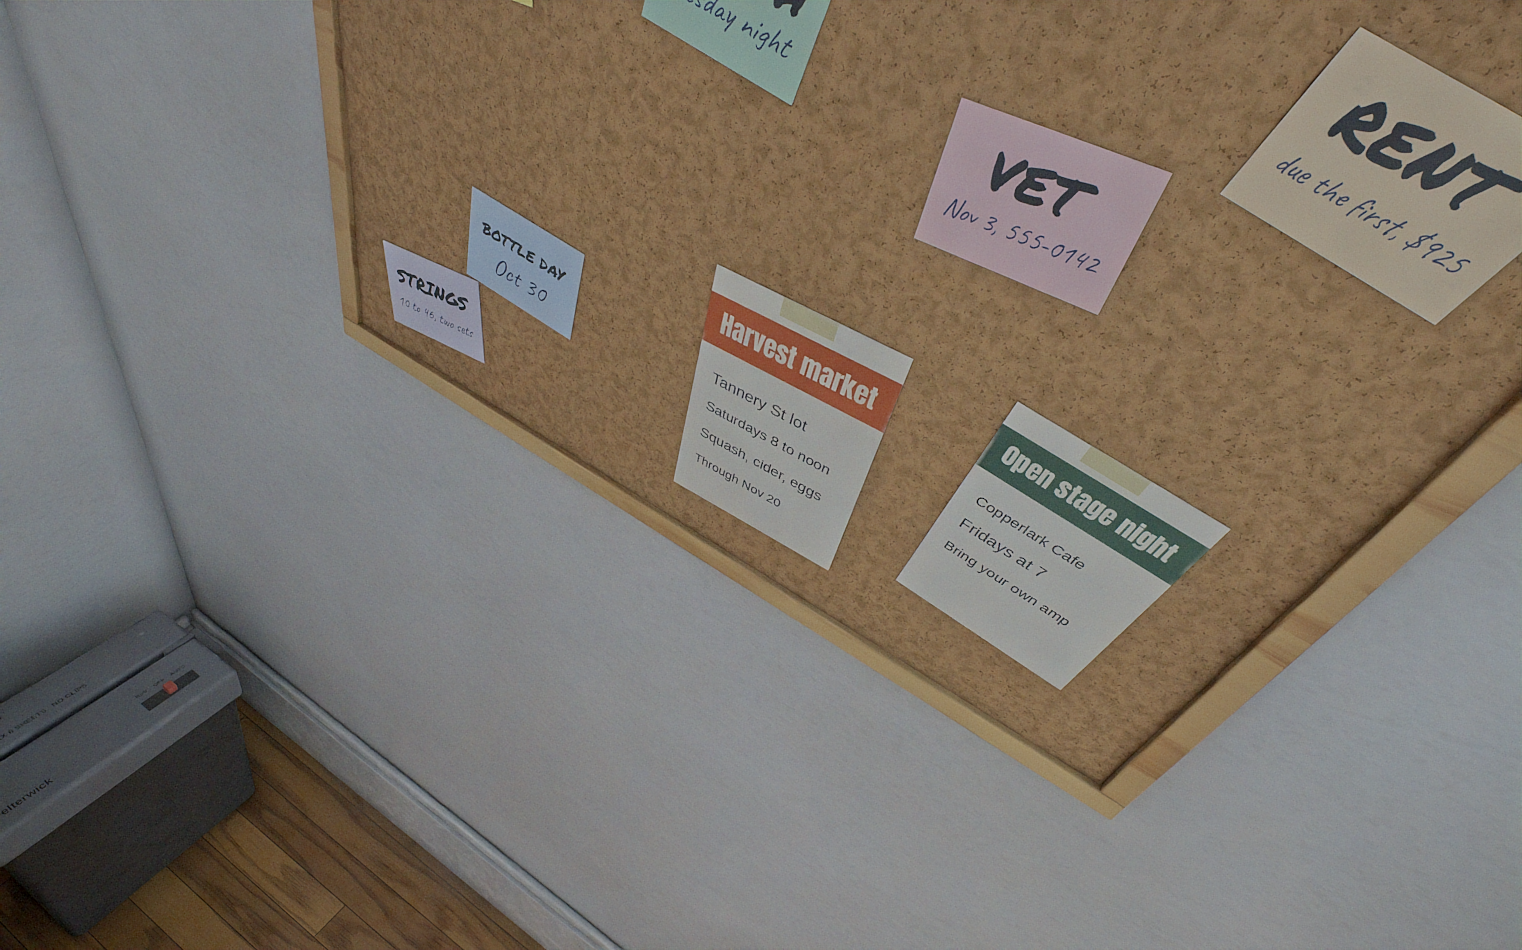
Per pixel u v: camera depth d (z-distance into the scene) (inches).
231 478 43.43
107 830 44.50
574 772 39.91
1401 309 14.16
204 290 35.31
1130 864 24.35
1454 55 12.32
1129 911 25.33
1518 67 12.05
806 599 25.12
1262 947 23.34
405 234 26.25
